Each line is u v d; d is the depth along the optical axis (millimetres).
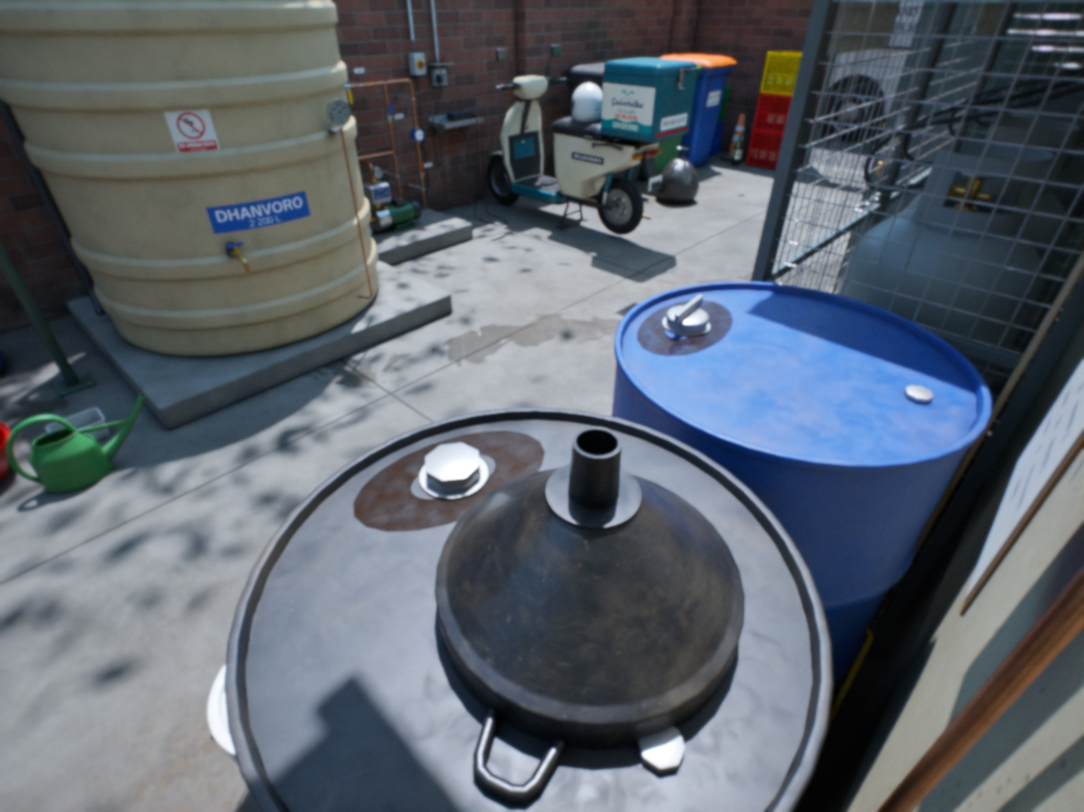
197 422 2496
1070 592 273
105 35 1966
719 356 974
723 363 955
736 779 447
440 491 700
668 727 466
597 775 448
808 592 573
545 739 467
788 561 615
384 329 3059
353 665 522
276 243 2546
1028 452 494
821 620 546
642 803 433
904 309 1215
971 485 1230
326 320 2881
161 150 2190
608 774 449
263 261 2531
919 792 387
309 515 675
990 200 1263
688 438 822
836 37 1072
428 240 4105
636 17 5798
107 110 2084
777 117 5946
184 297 2523
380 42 4030
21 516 2042
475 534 557
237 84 2181
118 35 1973
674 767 447
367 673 516
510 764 454
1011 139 1351
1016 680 307
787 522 809
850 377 920
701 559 522
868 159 1357
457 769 451
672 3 6112
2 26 1963
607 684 450
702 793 439
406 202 4158
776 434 799
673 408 852
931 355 979
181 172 2233
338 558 621
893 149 1822
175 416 2438
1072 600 272
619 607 462
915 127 1275
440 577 550
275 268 2588
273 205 2469
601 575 465
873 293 1259
